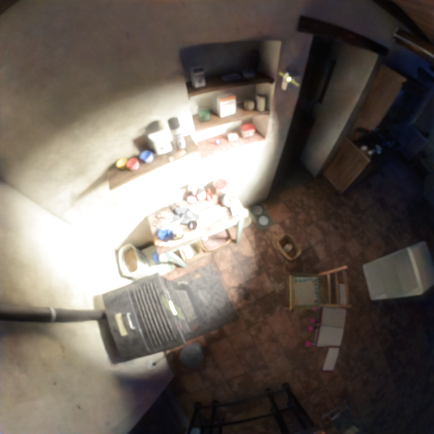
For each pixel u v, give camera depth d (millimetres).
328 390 1270
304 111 2548
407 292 1199
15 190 591
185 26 457
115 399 626
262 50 799
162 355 1543
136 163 883
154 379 1137
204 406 1230
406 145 2780
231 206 1471
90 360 681
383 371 1228
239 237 1987
